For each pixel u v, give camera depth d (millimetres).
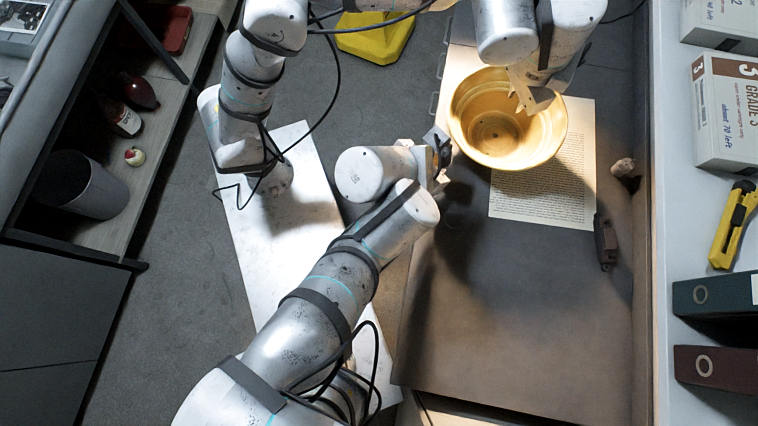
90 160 1545
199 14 2065
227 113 796
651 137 1089
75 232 1713
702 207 612
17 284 1253
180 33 2024
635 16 1272
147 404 1708
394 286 1854
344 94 2170
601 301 1016
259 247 1246
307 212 1280
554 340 987
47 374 1431
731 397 531
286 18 595
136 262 1795
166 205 1981
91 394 1721
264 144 876
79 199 1496
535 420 1120
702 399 531
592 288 1026
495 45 634
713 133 606
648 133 1093
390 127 2107
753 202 599
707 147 609
